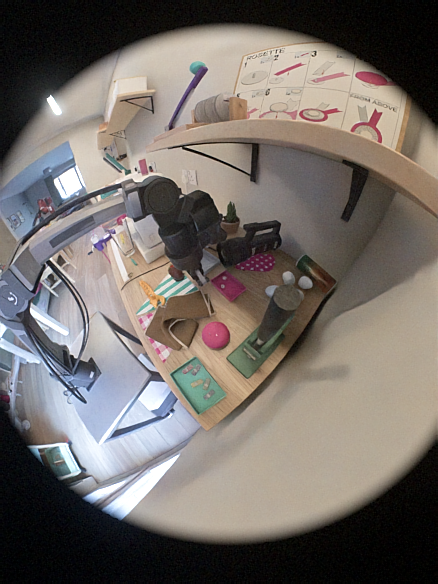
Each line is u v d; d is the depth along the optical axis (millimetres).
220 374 290
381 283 117
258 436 108
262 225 426
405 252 82
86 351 319
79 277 1436
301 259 439
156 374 358
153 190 149
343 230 317
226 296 399
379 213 210
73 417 456
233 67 129
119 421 228
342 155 54
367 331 97
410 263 68
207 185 621
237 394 262
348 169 209
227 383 278
